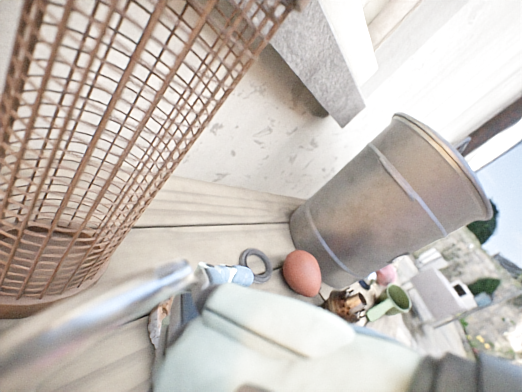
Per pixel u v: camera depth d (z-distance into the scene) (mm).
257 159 455
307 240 404
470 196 300
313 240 396
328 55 278
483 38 531
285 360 59
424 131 305
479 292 6731
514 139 4227
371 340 63
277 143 446
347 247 371
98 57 58
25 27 64
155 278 56
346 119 423
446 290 3109
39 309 127
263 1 63
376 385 51
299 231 421
